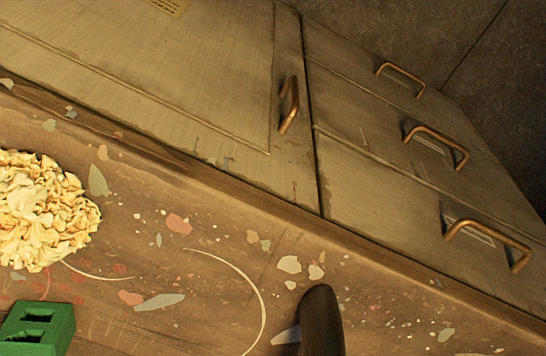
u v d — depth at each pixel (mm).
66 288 470
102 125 406
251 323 491
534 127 1377
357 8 1221
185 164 422
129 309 483
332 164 587
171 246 443
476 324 489
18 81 395
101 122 408
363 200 555
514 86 1318
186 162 425
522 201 858
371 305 477
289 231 434
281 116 620
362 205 544
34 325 451
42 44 465
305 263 452
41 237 377
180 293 472
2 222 374
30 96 388
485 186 818
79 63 474
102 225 432
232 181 438
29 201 365
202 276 461
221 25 765
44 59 451
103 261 453
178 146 452
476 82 1313
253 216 426
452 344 504
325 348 395
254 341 504
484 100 1339
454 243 588
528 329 501
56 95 406
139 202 420
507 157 1425
